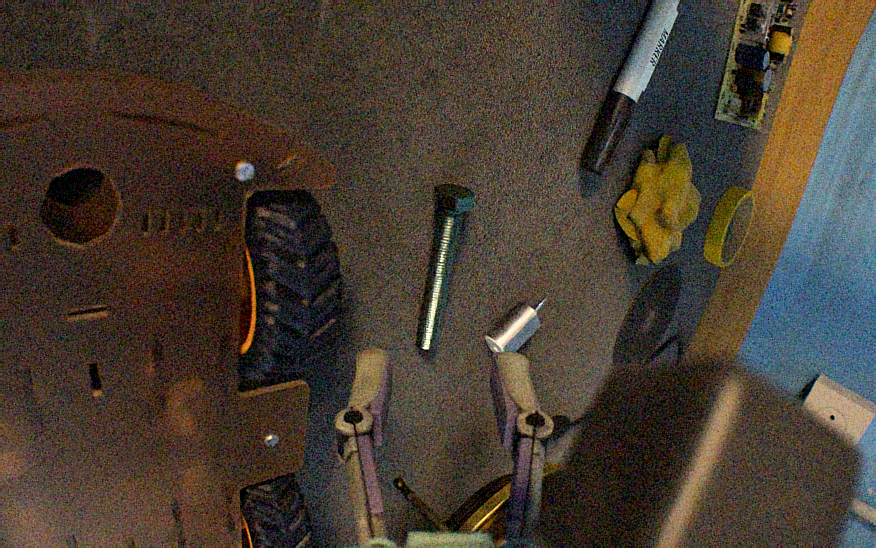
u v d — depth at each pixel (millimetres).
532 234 316
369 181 227
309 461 281
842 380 500
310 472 285
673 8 281
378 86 209
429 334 279
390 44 203
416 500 324
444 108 234
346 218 228
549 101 275
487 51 234
